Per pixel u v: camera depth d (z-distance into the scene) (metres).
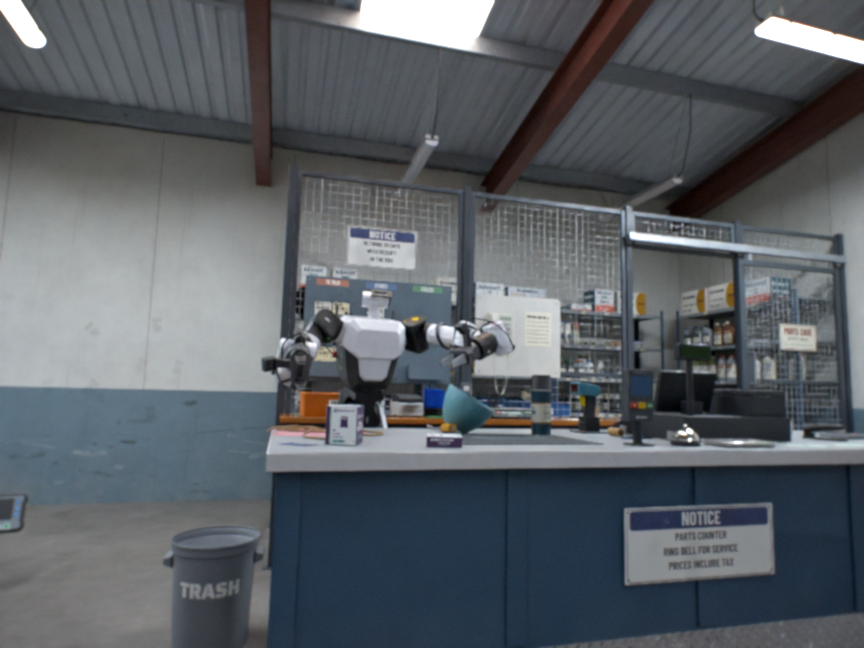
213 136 5.371
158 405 4.995
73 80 4.615
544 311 3.837
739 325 4.234
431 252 5.835
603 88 4.876
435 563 1.354
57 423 4.771
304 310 3.412
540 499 1.444
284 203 5.476
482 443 1.532
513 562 1.399
